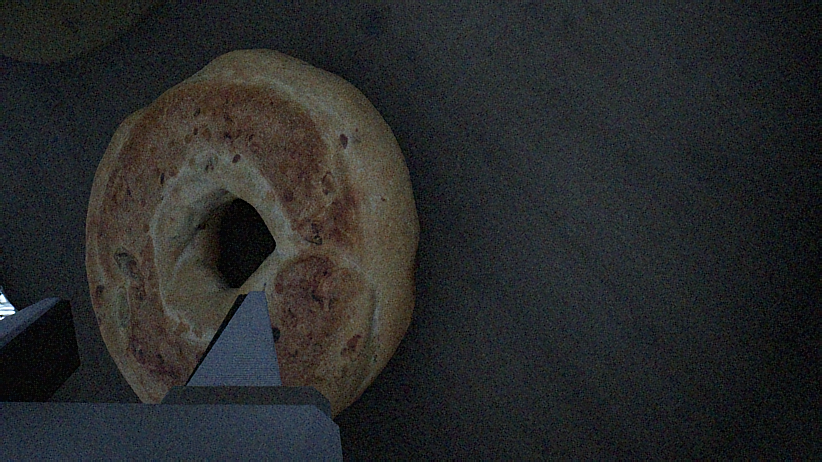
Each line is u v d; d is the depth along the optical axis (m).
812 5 0.099
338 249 0.112
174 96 0.138
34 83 0.218
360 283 0.110
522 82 0.123
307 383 0.110
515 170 0.122
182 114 0.136
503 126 0.124
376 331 0.113
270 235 0.152
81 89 0.202
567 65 0.119
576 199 0.115
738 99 0.103
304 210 0.116
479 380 0.120
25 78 0.221
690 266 0.104
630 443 0.105
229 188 0.130
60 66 0.211
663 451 0.102
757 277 0.098
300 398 0.057
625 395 0.106
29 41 0.189
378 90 0.141
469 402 0.120
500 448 0.116
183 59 0.178
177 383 0.127
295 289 0.115
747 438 0.096
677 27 0.109
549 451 0.112
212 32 0.173
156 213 0.138
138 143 0.142
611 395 0.107
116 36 0.193
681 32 0.109
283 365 0.113
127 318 0.139
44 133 0.211
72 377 0.186
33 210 0.208
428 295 0.128
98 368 0.180
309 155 0.117
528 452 0.113
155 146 0.140
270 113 0.122
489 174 0.124
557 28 0.121
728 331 0.100
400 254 0.111
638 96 0.111
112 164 0.149
